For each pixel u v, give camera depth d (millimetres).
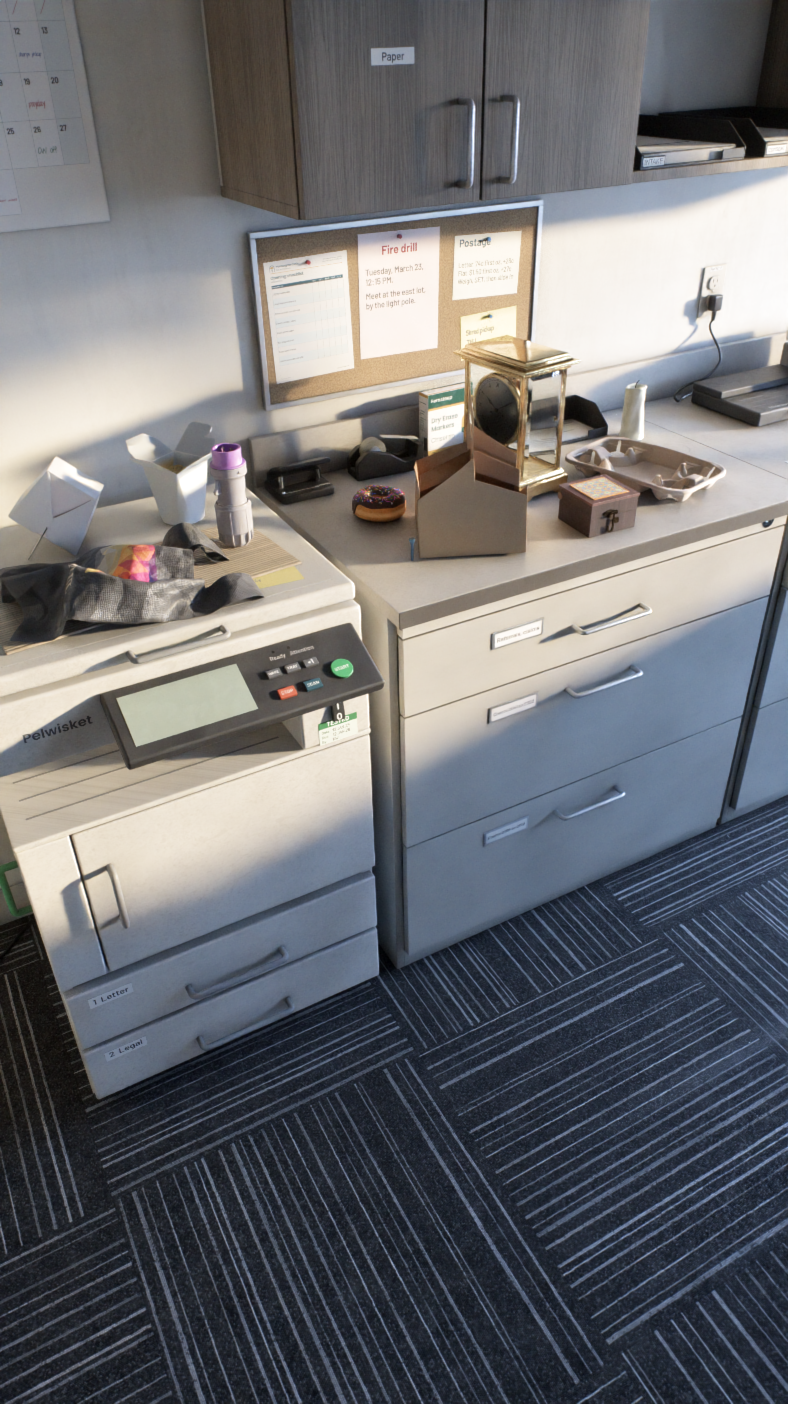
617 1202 1664
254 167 1531
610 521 1741
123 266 1670
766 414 2174
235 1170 1730
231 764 1565
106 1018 1674
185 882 1607
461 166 1505
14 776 1554
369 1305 1540
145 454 1677
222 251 1736
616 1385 1440
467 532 1664
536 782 1970
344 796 1685
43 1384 1461
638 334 2271
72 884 1497
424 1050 1923
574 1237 1618
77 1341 1509
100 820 1463
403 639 1619
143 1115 1823
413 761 1768
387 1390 1443
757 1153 1730
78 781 1538
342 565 1684
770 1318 1509
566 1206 1661
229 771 1550
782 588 2065
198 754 1589
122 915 1532
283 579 1511
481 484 1617
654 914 2201
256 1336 1508
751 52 2031
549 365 1752
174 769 1558
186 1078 1886
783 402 2222
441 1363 1470
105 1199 1693
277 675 1431
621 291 2189
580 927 2175
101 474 1830
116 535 1664
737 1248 1597
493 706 1797
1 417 1696
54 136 1526
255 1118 1812
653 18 1892
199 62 1574
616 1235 1619
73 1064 1918
